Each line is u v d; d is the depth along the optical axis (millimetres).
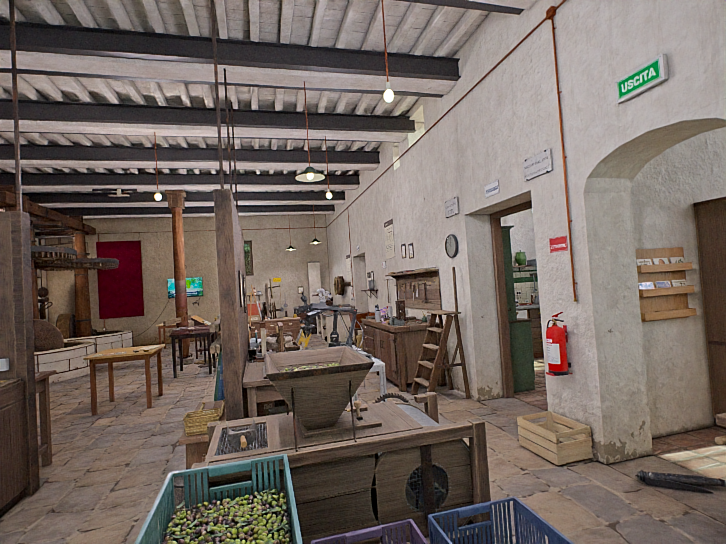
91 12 3739
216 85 2956
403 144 6627
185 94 5176
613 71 2767
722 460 2957
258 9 3699
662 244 3541
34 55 3784
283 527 1105
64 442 4262
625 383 3090
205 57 4031
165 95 5363
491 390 4815
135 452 3858
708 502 2452
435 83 4811
